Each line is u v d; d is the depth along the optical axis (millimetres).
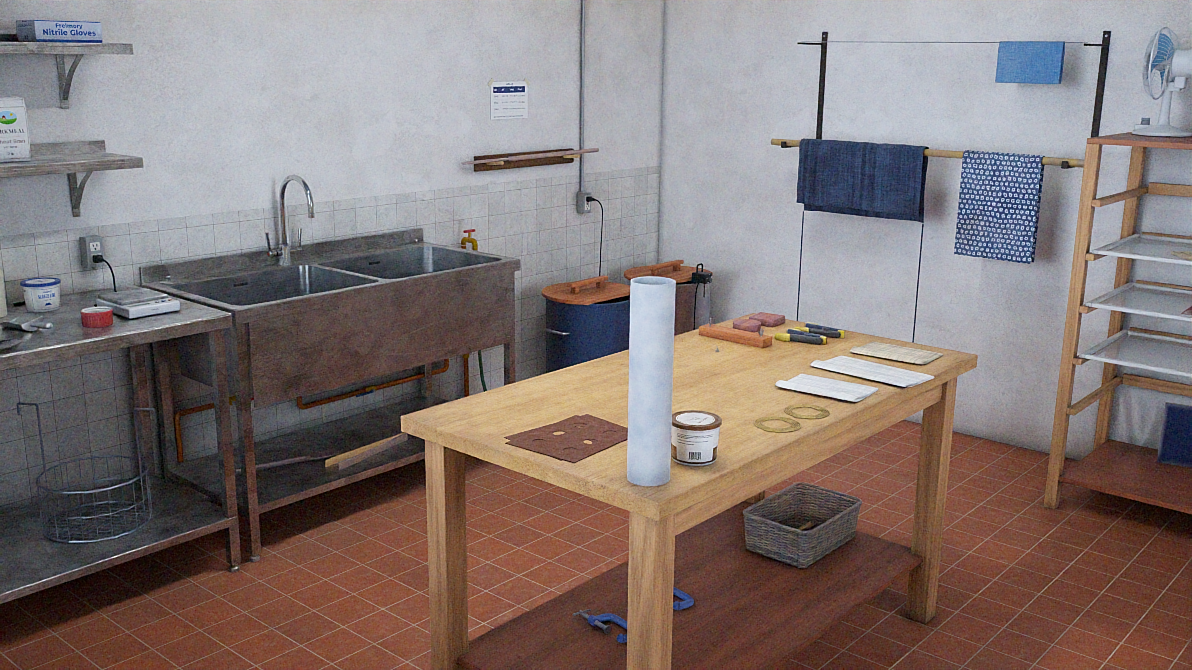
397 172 4781
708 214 5995
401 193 4817
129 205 3915
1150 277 4590
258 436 4479
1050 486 4379
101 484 4012
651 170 6091
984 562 3918
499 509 4321
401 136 4764
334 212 4570
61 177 3722
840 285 5545
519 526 4168
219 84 4093
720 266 6004
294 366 3817
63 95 3665
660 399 2244
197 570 3786
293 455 4303
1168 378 4615
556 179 5534
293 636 3368
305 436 4516
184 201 4068
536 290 5563
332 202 4554
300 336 3815
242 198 4243
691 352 3313
